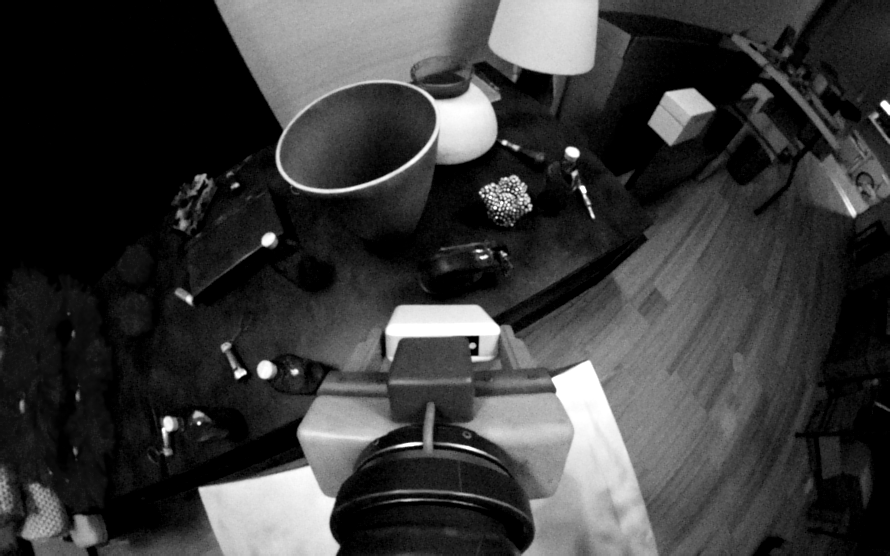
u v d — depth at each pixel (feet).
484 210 1.237
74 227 0.994
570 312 3.209
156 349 1.105
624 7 1.646
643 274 3.309
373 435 0.341
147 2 0.447
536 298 1.580
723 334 2.980
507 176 1.293
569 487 0.974
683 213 3.585
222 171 1.578
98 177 0.949
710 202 3.648
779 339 2.844
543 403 0.379
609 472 0.978
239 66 1.091
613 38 1.607
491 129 1.205
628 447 2.683
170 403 1.018
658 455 2.610
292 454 2.709
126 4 0.371
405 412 0.348
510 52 1.252
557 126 1.402
